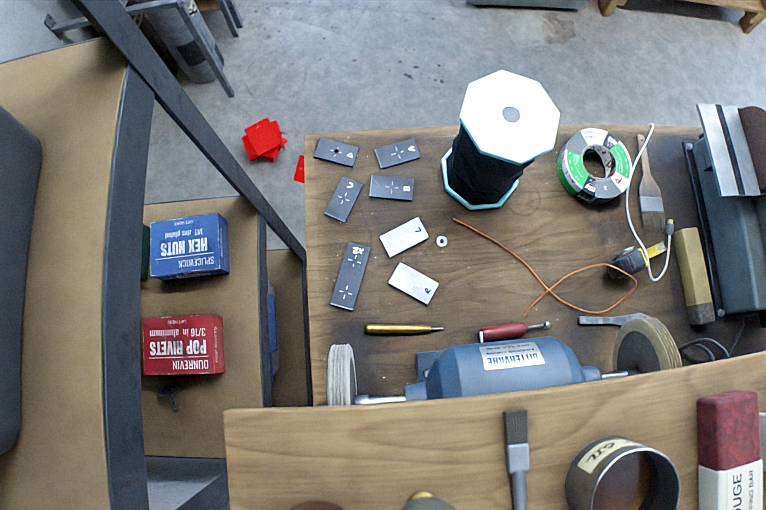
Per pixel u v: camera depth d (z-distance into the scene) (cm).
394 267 78.8
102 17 26.7
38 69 31.4
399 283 77.7
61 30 125.1
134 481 28.2
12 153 25.8
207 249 66.6
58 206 29.0
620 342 60.5
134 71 32.2
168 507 53.3
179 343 63.8
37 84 31.1
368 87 184.8
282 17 192.4
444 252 79.3
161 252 66.5
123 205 30.9
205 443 65.3
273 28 191.2
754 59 191.8
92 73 31.2
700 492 27.4
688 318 76.5
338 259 79.1
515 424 28.4
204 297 69.8
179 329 64.2
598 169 82.5
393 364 75.6
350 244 79.1
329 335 76.5
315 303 77.6
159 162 178.6
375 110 182.6
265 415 29.2
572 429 29.0
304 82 185.4
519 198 81.3
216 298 69.7
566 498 27.8
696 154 81.0
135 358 31.1
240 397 66.8
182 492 60.2
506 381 49.8
